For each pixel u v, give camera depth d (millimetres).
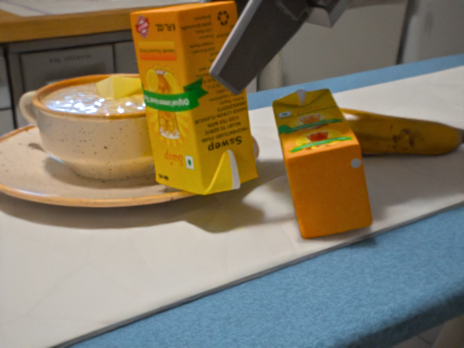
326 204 398
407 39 2309
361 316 338
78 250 397
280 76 1751
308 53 2037
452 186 479
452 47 2402
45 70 1461
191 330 328
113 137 450
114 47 1535
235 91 398
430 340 1941
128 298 347
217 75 390
